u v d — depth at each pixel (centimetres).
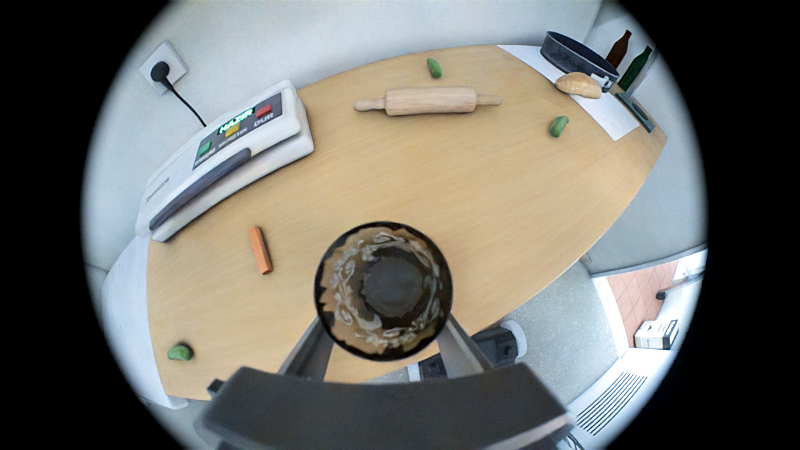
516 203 19.8
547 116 25.4
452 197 20.8
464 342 7.0
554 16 30.3
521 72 31.5
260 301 17.8
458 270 17.7
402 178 22.3
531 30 36.1
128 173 21.9
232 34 18.5
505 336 68.4
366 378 14.4
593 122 24.9
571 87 25.5
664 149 28.4
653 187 38.7
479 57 34.3
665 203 33.8
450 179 21.7
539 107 26.4
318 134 26.7
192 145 20.6
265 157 21.2
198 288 18.6
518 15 31.1
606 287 82.7
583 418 40.1
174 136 26.4
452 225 19.5
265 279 18.7
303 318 16.9
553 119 25.1
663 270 72.6
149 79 12.9
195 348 15.2
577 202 19.1
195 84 21.6
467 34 36.0
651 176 38.5
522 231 18.5
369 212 20.9
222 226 22.0
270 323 16.8
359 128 26.3
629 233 56.5
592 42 36.5
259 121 18.4
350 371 14.7
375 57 36.0
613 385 44.6
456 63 33.0
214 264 19.9
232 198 23.7
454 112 25.6
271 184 23.8
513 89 28.6
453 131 24.7
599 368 62.5
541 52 36.1
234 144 17.6
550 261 16.9
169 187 17.0
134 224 32.4
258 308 17.5
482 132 24.4
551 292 88.7
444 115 26.2
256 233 19.9
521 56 35.2
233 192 22.8
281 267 19.2
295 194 22.7
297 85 34.6
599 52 36.6
